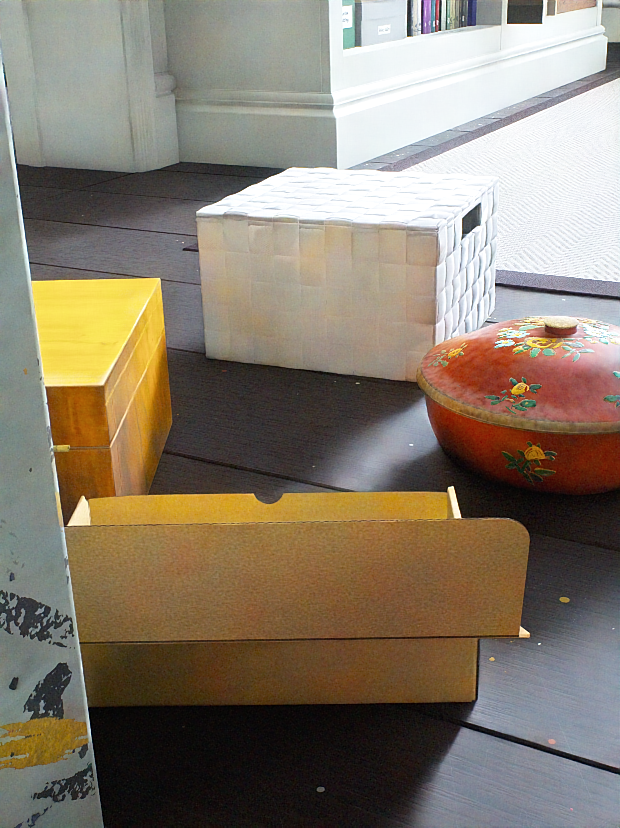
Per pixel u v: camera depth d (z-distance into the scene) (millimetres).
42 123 2121
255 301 1034
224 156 2107
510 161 2024
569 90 3063
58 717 313
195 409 963
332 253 985
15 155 2291
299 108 2007
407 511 680
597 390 749
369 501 679
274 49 1998
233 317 1050
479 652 562
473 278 1086
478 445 773
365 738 551
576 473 753
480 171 1940
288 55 1989
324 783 522
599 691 580
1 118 256
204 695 574
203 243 1032
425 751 541
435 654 562
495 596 407
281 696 574
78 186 1948
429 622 415
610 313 1182
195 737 555
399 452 867
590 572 691
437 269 955
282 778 526
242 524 388
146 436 809
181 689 573
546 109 2672
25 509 286
